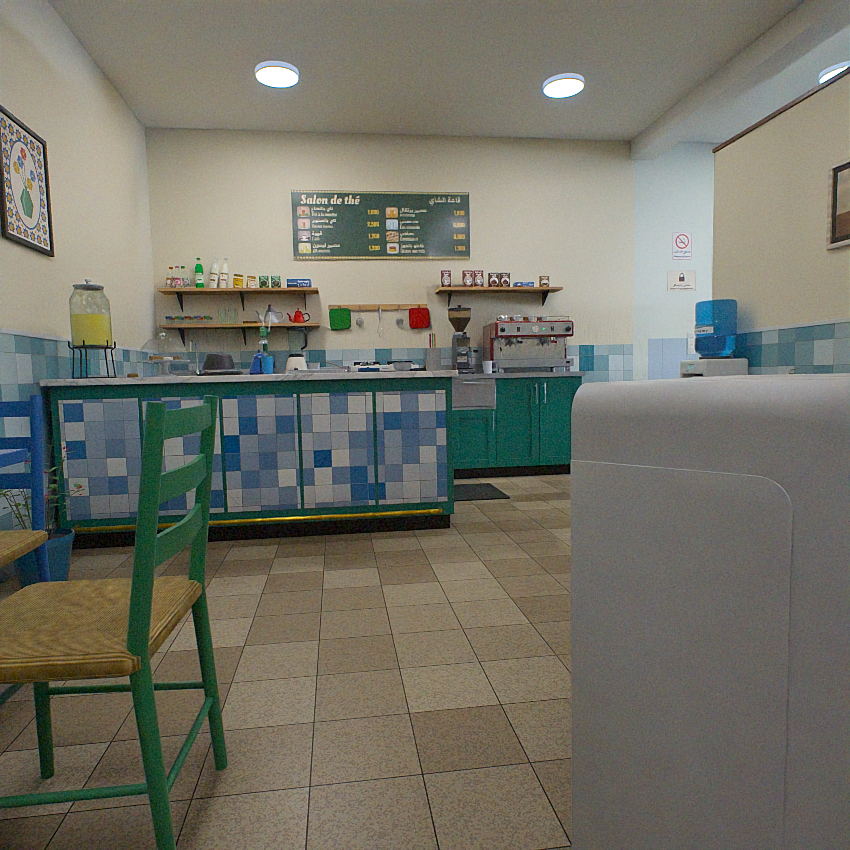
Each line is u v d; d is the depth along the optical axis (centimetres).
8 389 285.6
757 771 70.8
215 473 329.9
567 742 146.2
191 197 521.9
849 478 62.9
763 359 407.4
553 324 518.0
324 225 536.6
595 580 83.2
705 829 75.5
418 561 291.7
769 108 504.8
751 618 70.0
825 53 418.1
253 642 206.1
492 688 172.2
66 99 360.4
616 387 81.7
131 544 330.7
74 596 127.5
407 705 164.4
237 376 324.0
